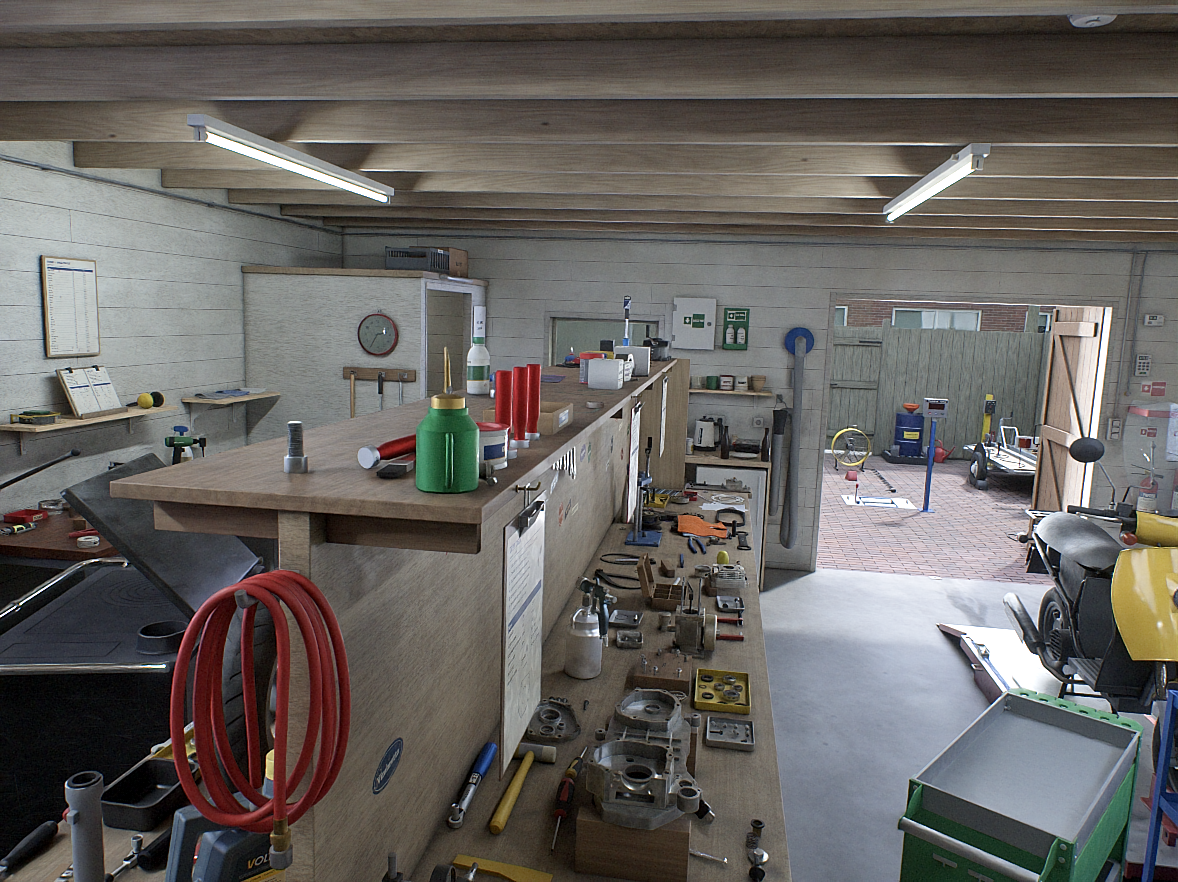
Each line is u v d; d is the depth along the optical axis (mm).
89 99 2547
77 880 1220
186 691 2373
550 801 1657
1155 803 2558
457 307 6514
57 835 1500
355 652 1148
